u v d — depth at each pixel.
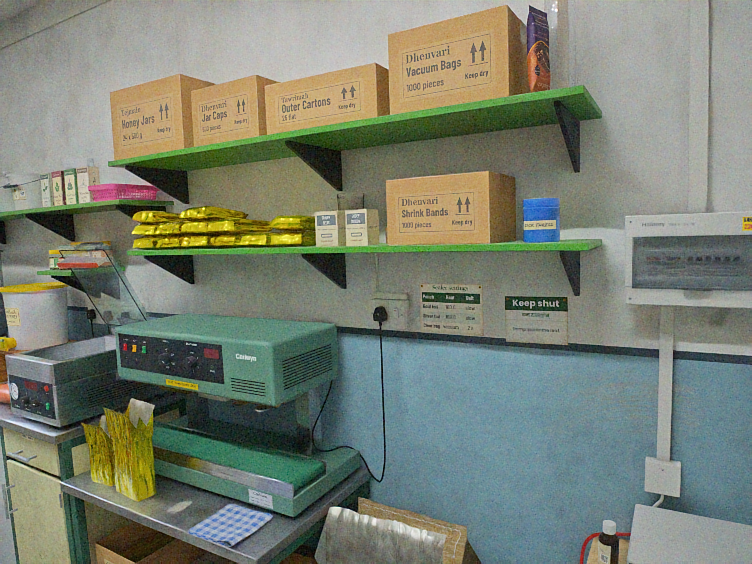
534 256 1.422
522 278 1.445
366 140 1.516
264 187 1.874
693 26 1.171
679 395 1.278
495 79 1.149
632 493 1.354
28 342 2.305
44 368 1.754
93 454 1.702
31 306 2.290
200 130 1.627
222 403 2.096
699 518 1.233
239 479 1.535
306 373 1.581
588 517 1.417
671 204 1.246
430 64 1.223
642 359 1.312
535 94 1.092
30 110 2.595
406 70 1.256
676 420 1.286
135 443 1.567
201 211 1.722
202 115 1.617
